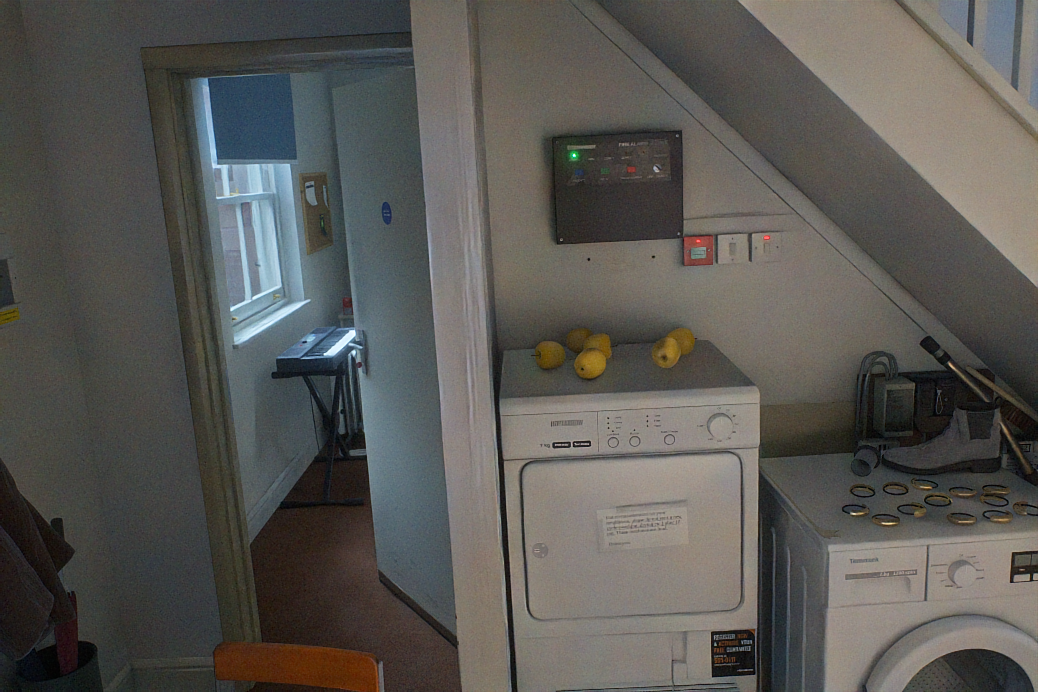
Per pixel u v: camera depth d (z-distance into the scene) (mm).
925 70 1495
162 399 2646
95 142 2486
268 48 2405
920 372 2551
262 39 2416
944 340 2555
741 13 1522
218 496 2695
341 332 4782
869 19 1479
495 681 1764
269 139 4473
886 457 2186
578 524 2014
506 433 1976
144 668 2828
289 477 4617
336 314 5889
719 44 1800
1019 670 1850
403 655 3000
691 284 2536
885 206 1896
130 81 2448
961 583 1799
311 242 5292
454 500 1682
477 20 2371
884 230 2094
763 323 2556
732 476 1996
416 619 3234
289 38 2405
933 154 1525
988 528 1831
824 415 2608
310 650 1729
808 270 2520
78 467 2594
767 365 2583
